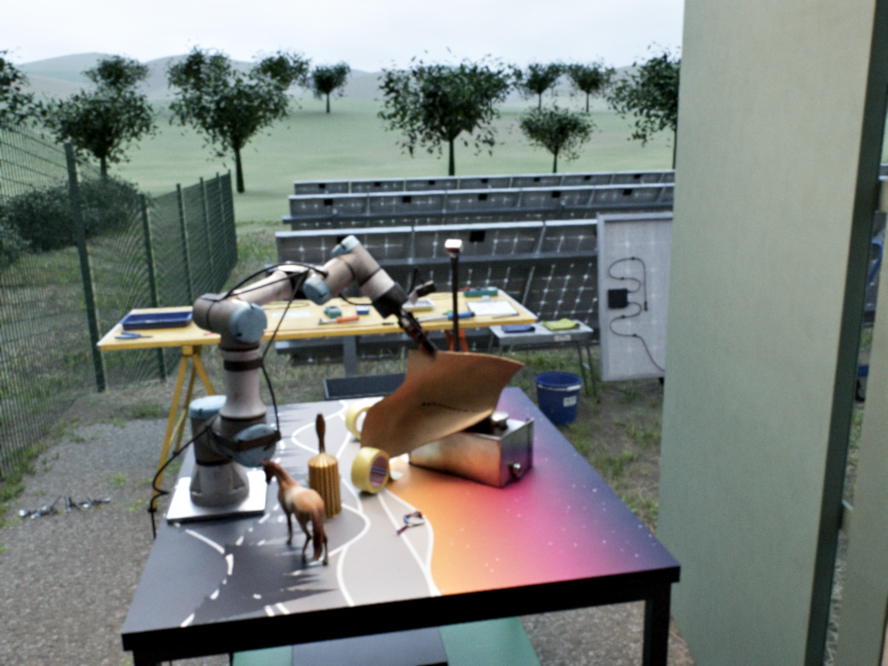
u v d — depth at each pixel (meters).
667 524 2.739
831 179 1.525
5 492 3.802
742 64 1.968
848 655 1.574
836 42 1.495
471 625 2.323
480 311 3.831
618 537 1.454
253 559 1.406
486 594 1.298
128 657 2.570
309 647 1.984
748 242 1.952
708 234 2.249
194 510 1.573
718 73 2.141
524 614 1.332
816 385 1.605
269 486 1.707
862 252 1.467
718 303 2.177
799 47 1.651
